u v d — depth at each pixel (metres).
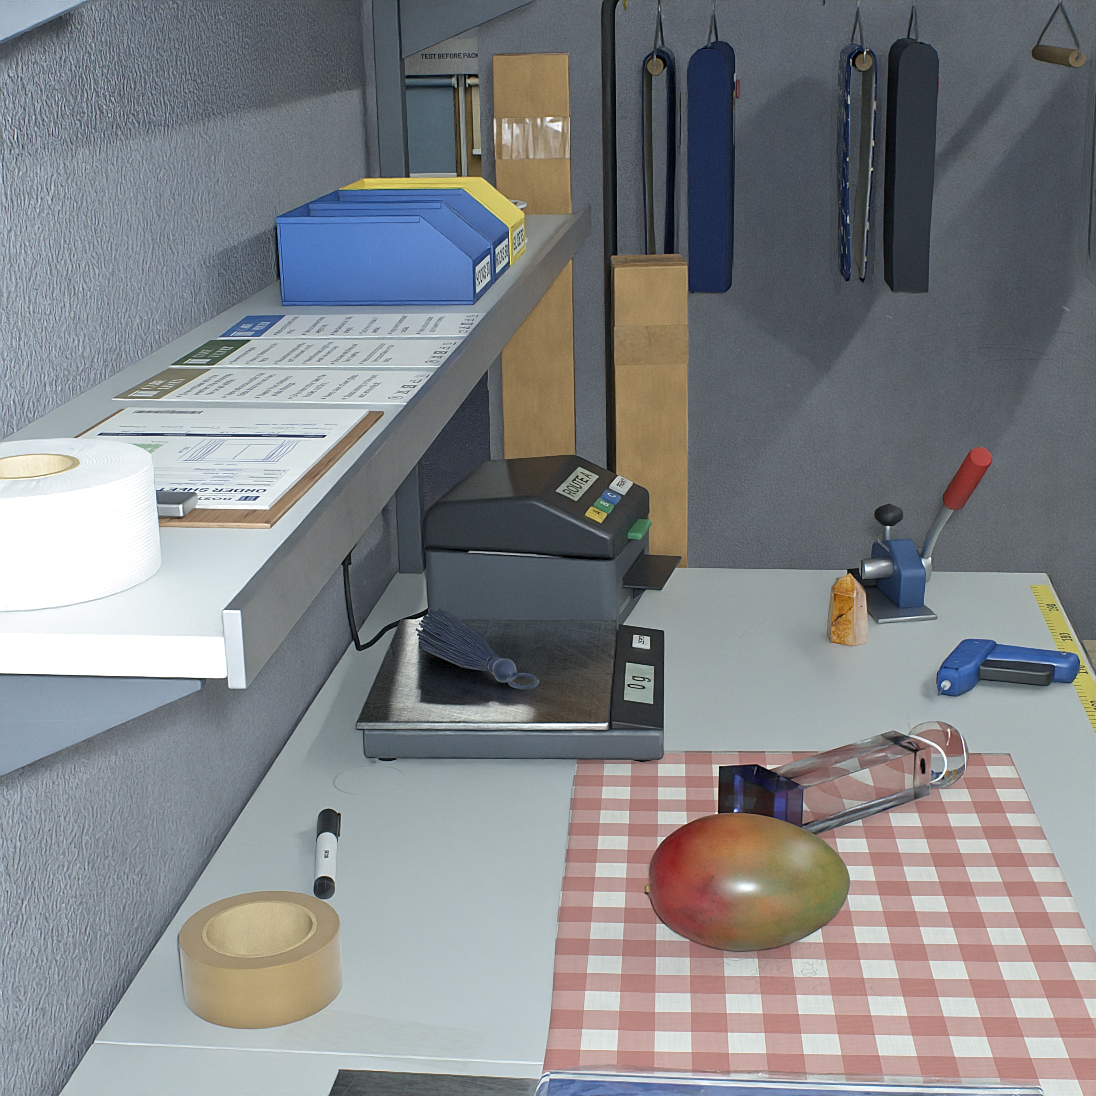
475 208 1.693
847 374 4.130
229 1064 1.206
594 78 4.003
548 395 2.232
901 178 3.465
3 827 1.115
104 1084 1.187
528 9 3.976
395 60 2.055
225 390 1.184
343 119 1.985
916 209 3.476
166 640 0.724
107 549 0.769
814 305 4.092
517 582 1.984
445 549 2.067
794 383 4.150
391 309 1.489
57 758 1.200
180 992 1.296
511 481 2.034
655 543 2.271
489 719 1.657
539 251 1.814
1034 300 4.031
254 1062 1.208
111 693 0.762
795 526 4.250
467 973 1.313
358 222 1.490
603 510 1.993
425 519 1.993
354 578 2.069
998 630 1.992
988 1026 1.229
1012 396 4.100
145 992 1.297
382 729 1.667
